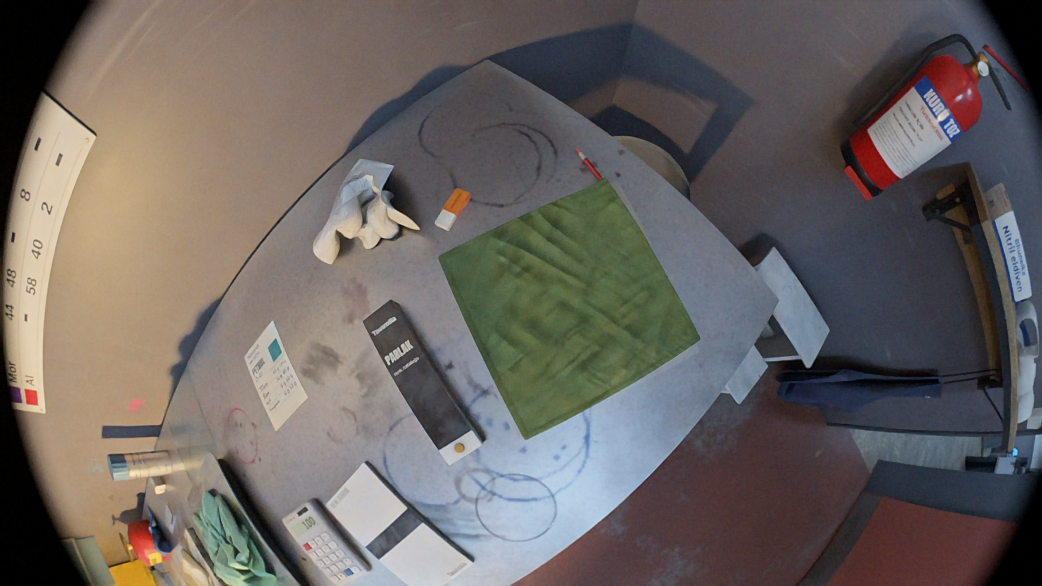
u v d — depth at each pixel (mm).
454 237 394
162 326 264
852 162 359
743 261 385
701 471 1108
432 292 377
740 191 864
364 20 266
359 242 395
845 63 286
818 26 275
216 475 269
